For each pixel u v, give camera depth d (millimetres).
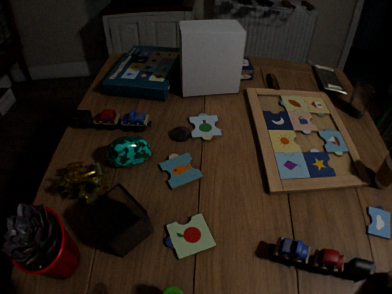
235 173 513
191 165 524
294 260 362
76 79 2068
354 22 1541
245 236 420
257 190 486
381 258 364
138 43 1538
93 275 357
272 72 780
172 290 308
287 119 611
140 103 656
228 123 611
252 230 428
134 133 582
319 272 365
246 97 683
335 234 413
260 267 380
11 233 283
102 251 389
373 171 515
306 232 421
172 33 1477
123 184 487
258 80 744
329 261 334
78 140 563
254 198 473
